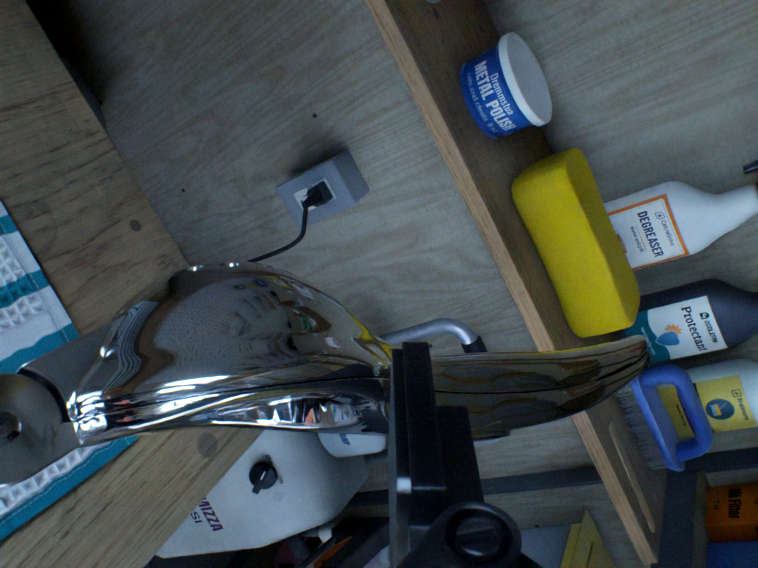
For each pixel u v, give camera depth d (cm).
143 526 34.0
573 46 76.8
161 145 111.9
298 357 11.5
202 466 37.9
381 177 96.4
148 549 33.9
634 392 75.2
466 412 11.9
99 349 12.0
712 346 79.1
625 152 79.9
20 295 31.9
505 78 61.9
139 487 34.5
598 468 71.3
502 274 65.2
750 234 78.1
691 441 78.4
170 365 11.1
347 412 15.5
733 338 77.5
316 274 110.5
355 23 87.0
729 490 92.2
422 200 95.2
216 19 95.7
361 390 12.5
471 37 71.7
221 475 38.8
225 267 13.2
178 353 11.3
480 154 64.8
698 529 85.8
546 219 66.8
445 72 63.5
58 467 31.2
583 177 68.7
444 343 105.8
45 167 35.1
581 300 68.9
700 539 85.3
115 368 11.5
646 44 73.4
